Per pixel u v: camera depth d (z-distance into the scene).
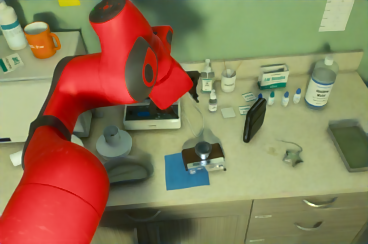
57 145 0.465
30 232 0.379
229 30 1.411
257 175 1.227
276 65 1.531
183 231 1.387
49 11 1.298
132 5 0.609
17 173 1.254
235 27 1.403
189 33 1.406
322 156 1.277
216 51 1.479
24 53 1.221
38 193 0.406
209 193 1.182
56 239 0.387
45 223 0.388
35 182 0.417
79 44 1.288
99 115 1.432
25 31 1.158
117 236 1.373
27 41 1.162
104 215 1.250
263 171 1.238
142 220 1.235
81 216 0.415
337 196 1.275
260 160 1.270
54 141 0.479
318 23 1.421
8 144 1.343
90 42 1.404
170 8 1.323
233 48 1.475
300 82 1.546
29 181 0.422
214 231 1.407
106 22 0.581
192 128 1.379
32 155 0.474
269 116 1.414
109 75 0.580
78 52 1.266
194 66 1.499
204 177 1.224
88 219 0.424
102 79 0.586
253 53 1.502
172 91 0.796
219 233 1.423
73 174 0.429
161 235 1.397
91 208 0.430
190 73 0.819
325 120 1.394
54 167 0.430
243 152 1.295
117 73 0.575
